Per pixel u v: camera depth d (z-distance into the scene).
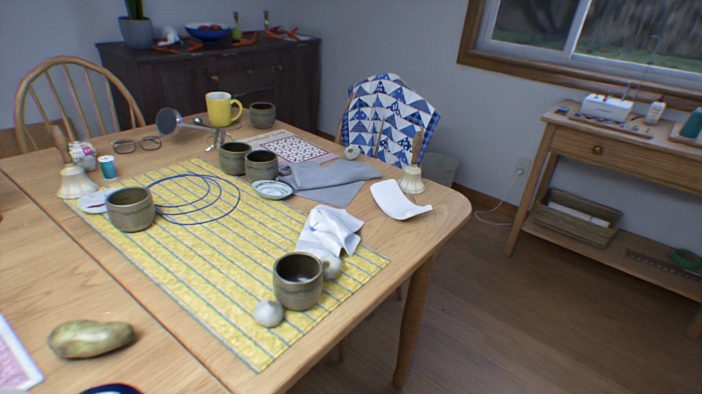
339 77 2.905
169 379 0.558
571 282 1.974
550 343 1.638
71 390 0.536
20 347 0.580
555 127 1.731
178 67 2.043
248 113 1.488
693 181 1.507
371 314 1.697
